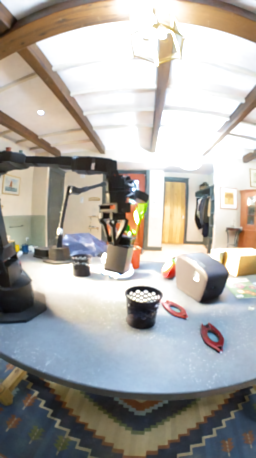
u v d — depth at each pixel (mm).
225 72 1100
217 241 3768
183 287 573
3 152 346
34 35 635
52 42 909
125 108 2273
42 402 539
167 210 6029
